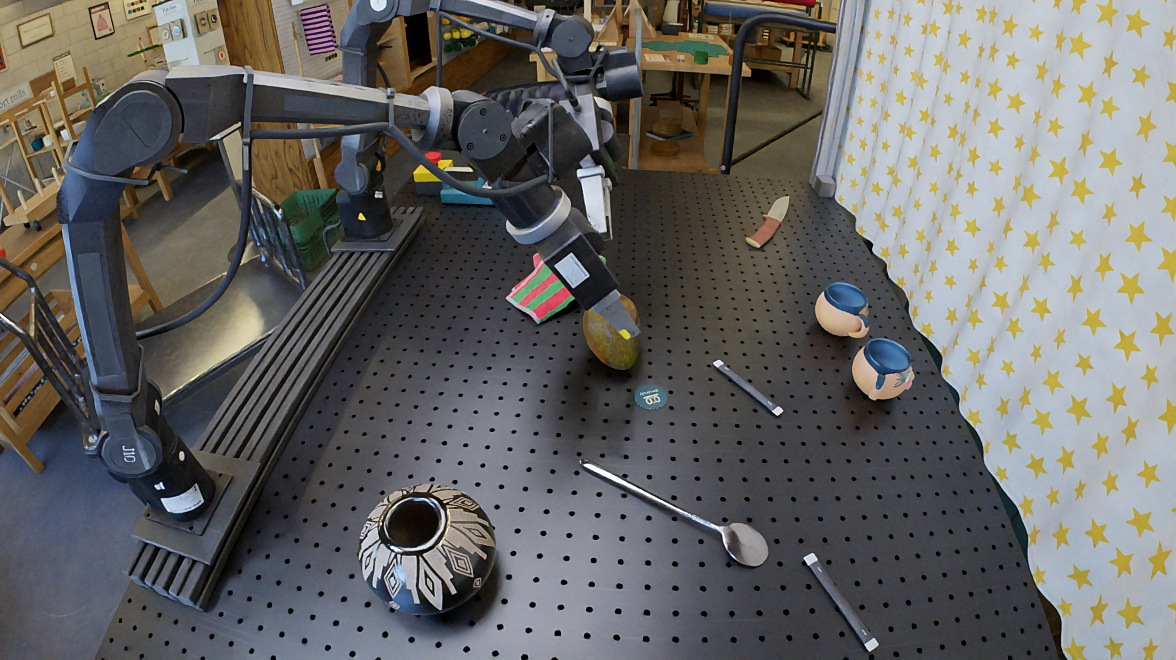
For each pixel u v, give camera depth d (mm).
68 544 1198
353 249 833
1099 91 339
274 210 1592
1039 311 460
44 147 2566
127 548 1245
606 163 665
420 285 809
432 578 376
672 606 427
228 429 539
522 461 553
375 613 411
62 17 3672
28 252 1322
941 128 655
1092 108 355
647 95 5049
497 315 750
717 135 4090
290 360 626
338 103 344
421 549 380
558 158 484
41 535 1192
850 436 574
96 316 291
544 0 8342
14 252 1302
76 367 1369
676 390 636
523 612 422
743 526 475
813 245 915
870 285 818
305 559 446
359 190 786
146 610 370
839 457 551
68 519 1273
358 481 524
